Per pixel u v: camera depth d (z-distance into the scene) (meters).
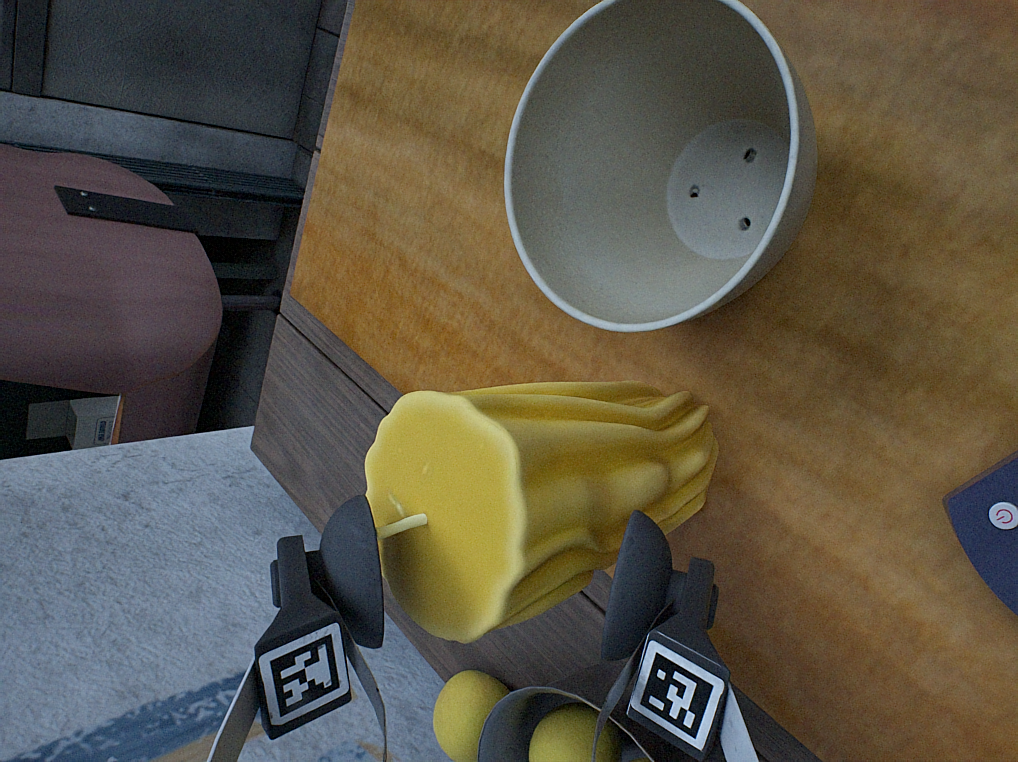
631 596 0.170
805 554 0.252
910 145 0.219
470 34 0.342
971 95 0.206
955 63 0.208
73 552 0.439
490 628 0.181
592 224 0.259
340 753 0.379
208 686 0.388
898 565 0.231
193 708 0.375
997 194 0.204
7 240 0.838
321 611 0.153
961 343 0.214
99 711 0.356
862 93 0.227
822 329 0.242
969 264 0.211
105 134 1.480
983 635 0.216
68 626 0.393
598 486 0.196
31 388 2.018
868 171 0.228
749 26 0.188
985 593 0.214
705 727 0.149
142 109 1.527
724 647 0.277
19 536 0.436
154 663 0.391
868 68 0.225
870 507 0.236
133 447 0.548
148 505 0.498
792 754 0.264
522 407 0.198
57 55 1.370
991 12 0.201
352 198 0.417
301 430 0.482
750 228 0.251
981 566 0.196
